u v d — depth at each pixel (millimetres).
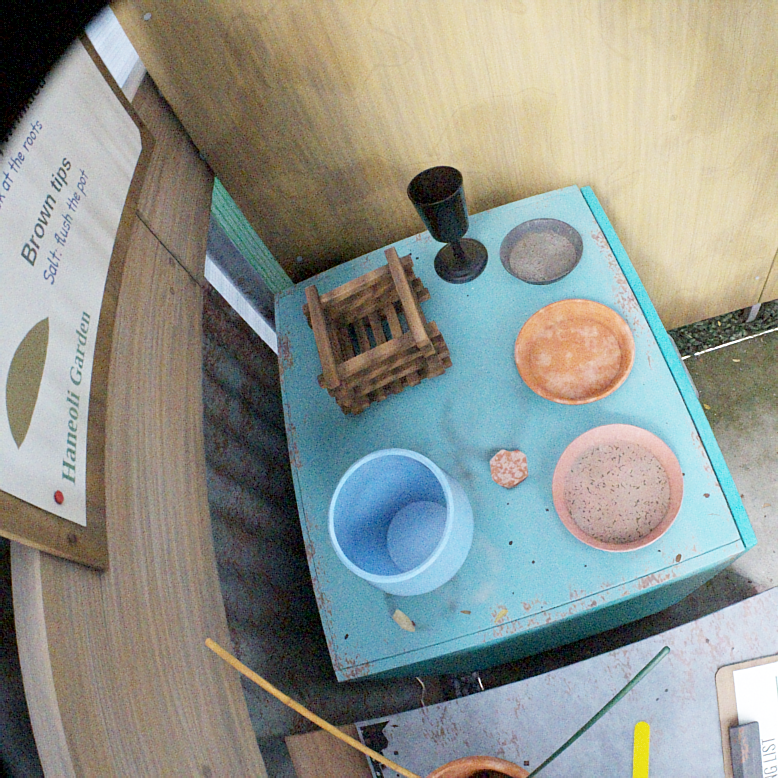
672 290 1376
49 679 214
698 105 833
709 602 1421
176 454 459
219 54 477
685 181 1016
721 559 615
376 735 576
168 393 468
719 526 626
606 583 617
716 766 541
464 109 727
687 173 995
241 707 422
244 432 847
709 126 886
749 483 1511
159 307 476
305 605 843
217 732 370
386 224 893
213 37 449
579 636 1197
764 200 1128
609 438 661
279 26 484
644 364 696
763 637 582
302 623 833
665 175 987
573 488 652
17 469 229
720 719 554
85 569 287
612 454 661
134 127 415
